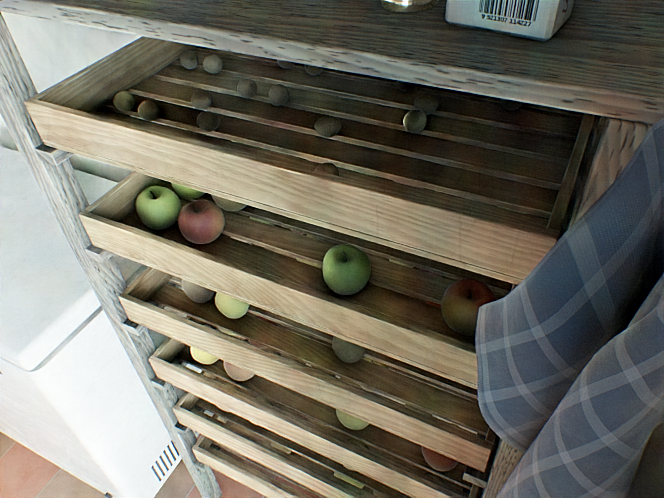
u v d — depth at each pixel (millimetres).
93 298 1198
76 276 1226
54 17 580
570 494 322
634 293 314
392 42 449
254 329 1011
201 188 676
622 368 261
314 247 875
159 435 1586
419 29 466
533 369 339
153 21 520
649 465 440
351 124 765
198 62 947
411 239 564
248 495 1686
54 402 1200
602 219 295
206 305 1062
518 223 500
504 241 510
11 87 725
